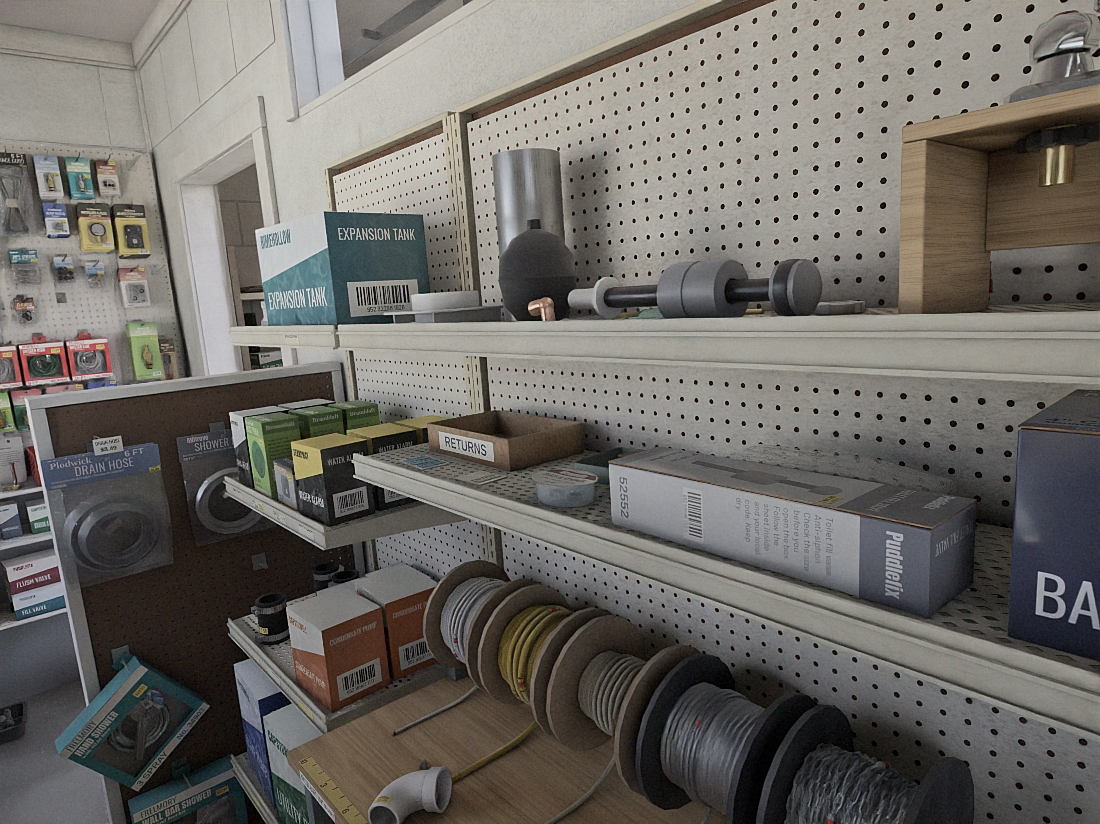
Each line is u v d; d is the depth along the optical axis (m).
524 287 0.843
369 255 1.249
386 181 1.508
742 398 0.914
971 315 0.445
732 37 0.840
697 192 0.914
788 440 0.873
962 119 0.477
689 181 0.921
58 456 1.506
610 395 1.098
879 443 0.786
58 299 2.823
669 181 0.945
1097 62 0.591
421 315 1.112
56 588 2.703
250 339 1.506
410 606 1.356
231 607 1.773
